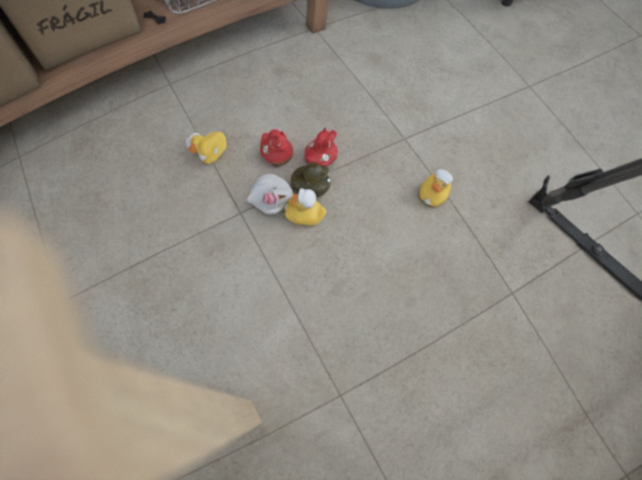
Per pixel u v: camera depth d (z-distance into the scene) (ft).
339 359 2.684
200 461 2.512
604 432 2.476
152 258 2.920
